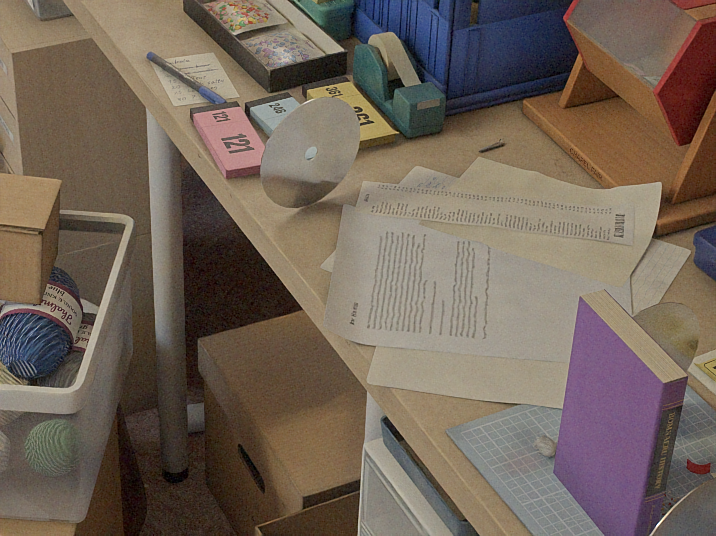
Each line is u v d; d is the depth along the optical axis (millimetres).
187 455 2330
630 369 1171
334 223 1600
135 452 2398
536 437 1353
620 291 1525
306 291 1522
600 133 1727
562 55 1804
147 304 2362
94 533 1871
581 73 1748
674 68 1549
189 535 2266
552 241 1585
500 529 1272
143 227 2284
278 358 2169
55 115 2118
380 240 1577
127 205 2250
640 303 1513
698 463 1335
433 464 1357
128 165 2214
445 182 1667
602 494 1251
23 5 2143
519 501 1291
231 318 2665
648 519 1214
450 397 1395
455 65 1740
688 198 1626
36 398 1628
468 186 1661
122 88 2143
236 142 1691
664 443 1170
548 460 1331
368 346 1447
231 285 2738
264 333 2211
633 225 1607
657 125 1632
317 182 1615
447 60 1730
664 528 1138
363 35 1889
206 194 2957
